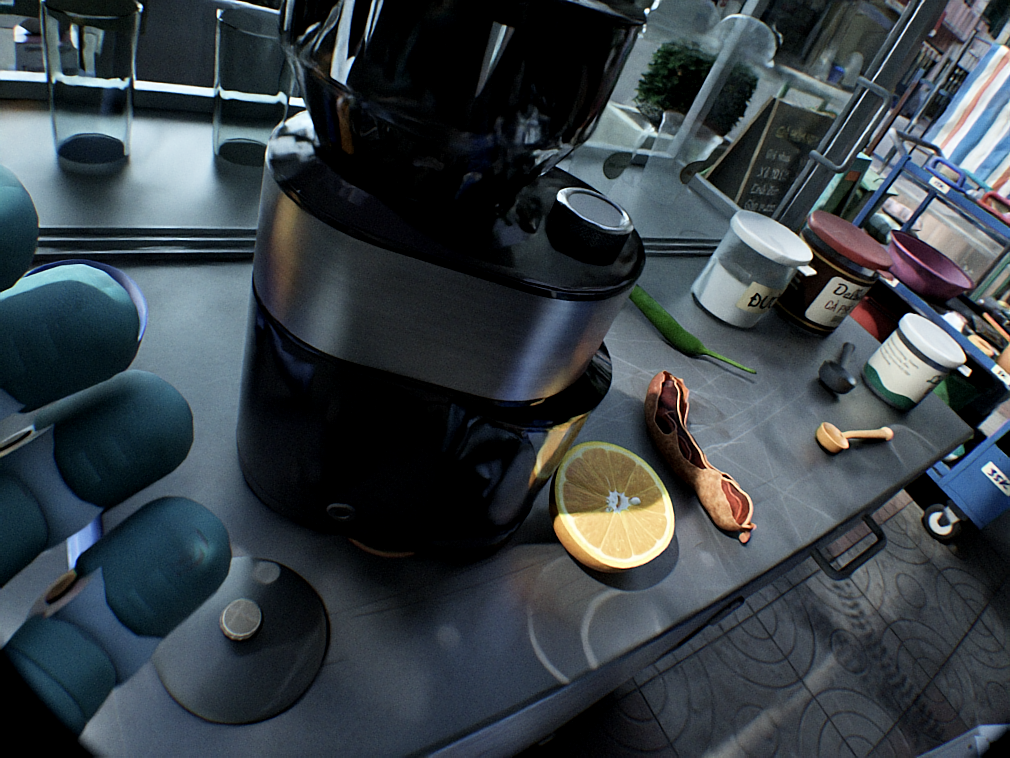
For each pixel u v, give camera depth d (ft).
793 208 2.635
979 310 6.523
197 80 2.730
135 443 0.301
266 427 0.830
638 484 1.101
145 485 0.316
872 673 4.130
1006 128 10.575
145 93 1.742
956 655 4.516
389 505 0.885
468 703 0.803
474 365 0.714
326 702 0.735
